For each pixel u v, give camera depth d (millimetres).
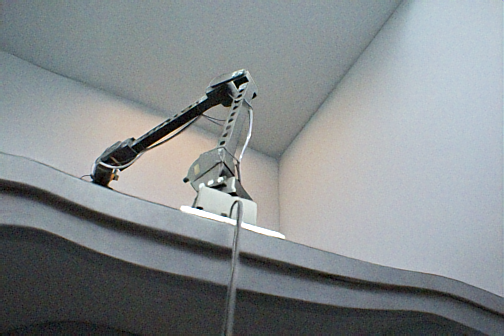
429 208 829
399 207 965
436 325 558
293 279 323
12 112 1413
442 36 982
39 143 1362
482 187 665
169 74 1796
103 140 1618
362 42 1555
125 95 1928
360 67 1577
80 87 1796
